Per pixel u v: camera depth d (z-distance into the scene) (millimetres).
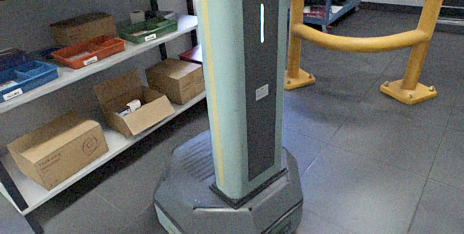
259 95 827
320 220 1216
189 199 1016
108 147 1460
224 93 768
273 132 942
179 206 1029
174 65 1788
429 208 1223
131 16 1636
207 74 783
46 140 1277
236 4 659
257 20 714
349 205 1265
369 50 1651
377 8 3354
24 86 1068
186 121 1866
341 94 1986
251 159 923
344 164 1462
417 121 1692
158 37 1462
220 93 775
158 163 1570
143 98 1738
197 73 1746
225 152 882
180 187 1062
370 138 1604
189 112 1947
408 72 1842
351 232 1162
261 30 735
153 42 1410
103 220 1299
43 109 1567
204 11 686
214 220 976
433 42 2550
